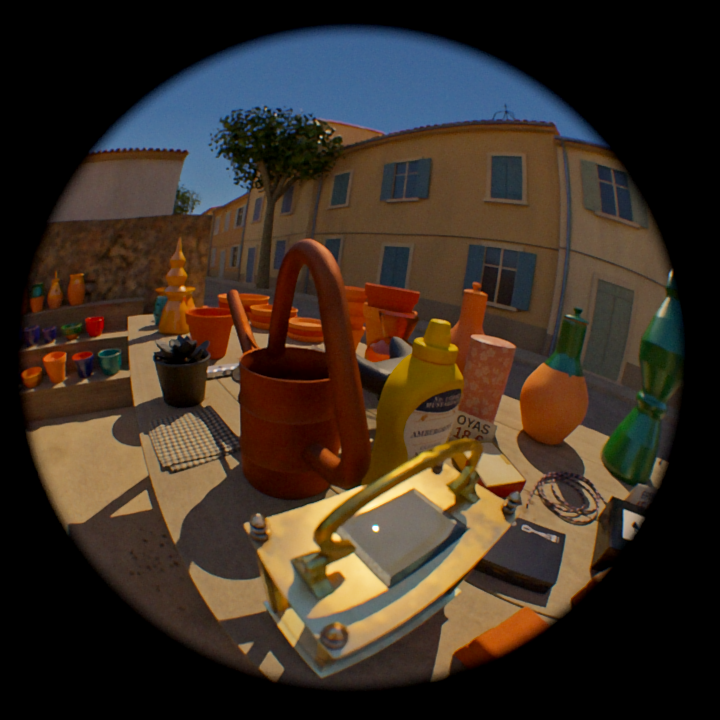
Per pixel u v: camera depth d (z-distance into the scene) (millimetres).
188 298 2169
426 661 97
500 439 427
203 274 2623
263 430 239
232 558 176
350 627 62
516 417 519
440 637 119
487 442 372
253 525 95
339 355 193
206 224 2446
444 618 137
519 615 108
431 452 98
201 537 187
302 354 325
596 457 358
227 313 677
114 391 1538
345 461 189
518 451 390
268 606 126
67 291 1555
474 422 406
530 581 147
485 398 433
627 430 300
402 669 91
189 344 366
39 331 1213
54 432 1017
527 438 433
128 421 1482
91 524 645
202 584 141
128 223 1846
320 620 64
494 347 410
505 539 198
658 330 241
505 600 145
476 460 127
